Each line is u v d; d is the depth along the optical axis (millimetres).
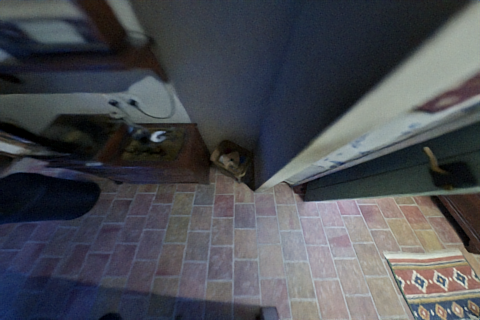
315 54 282
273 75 563
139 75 562
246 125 914
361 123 226
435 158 454
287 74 444
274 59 500
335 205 1266
